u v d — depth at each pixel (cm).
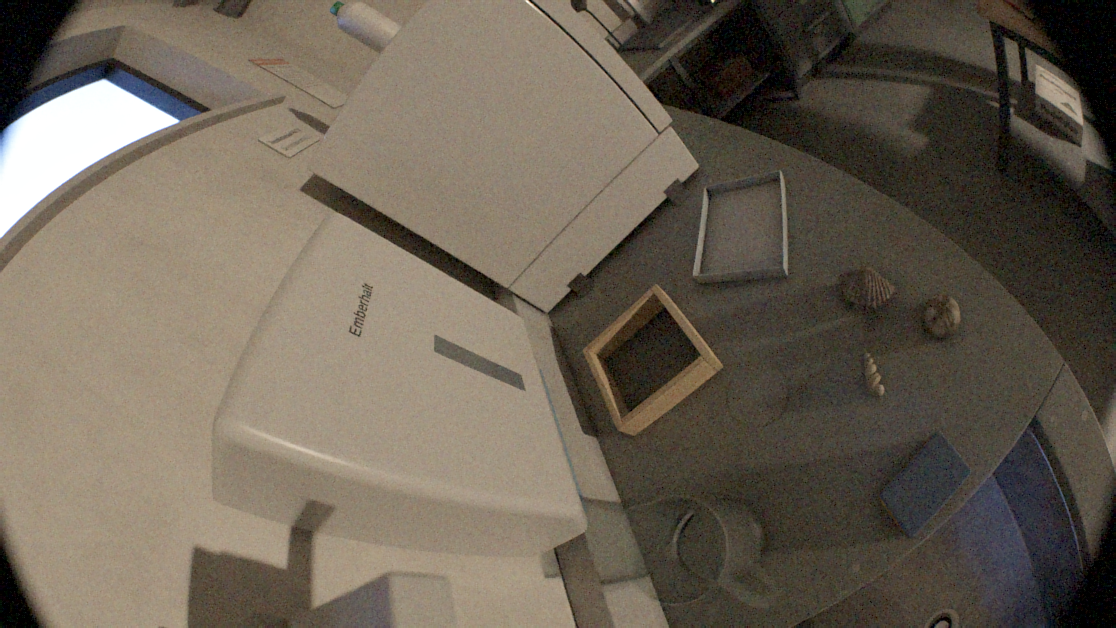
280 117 60.2
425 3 33.6
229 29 66.9
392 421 21.7
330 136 43.1
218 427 12.9
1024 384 13.7
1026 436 13.2
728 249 52.5
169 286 22.5
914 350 27.1
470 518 24.0
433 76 42.0
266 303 32.9
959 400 20.9
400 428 21.8
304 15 106.7
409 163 50.4
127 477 11.5
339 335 22.9
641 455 50.1
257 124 51.0
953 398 21.6
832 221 40.3
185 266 25.2
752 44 146.9
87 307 12.5
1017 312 15.7
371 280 29.8
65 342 9.4
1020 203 43.5
